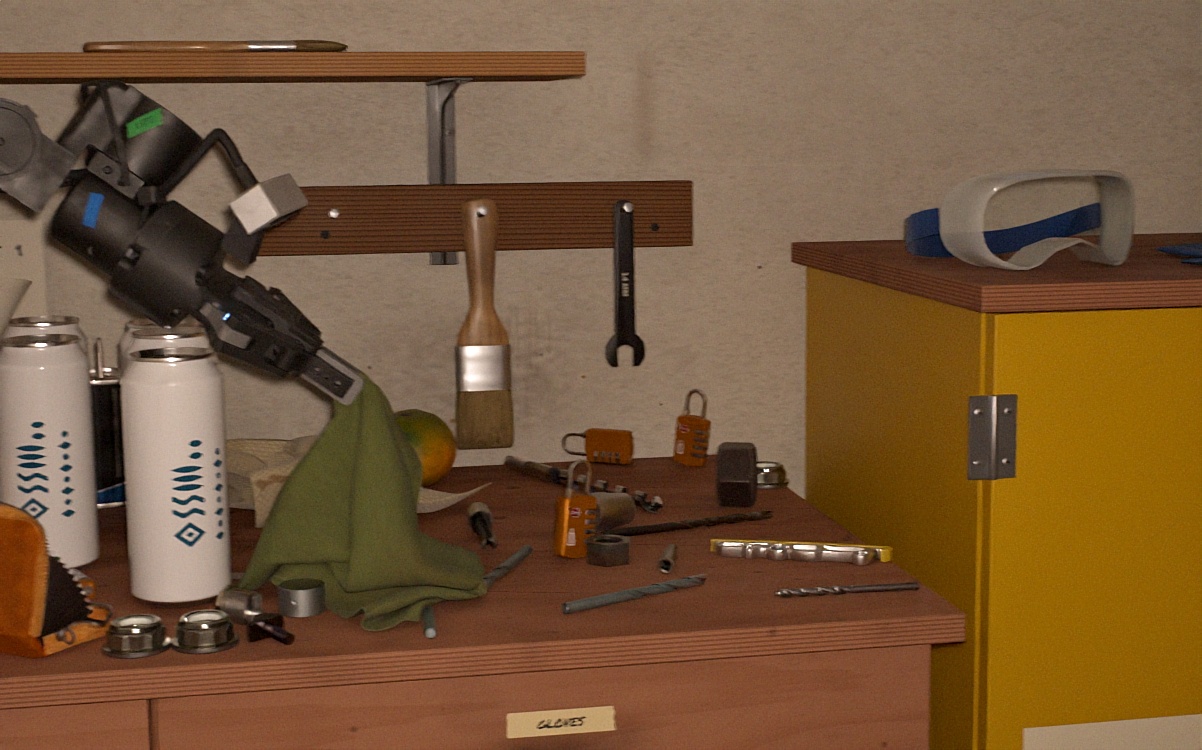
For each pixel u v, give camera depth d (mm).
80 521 1205
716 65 1585
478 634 1058
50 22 1470
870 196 1630
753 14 1586
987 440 1202
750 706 1089
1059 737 1245
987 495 1218
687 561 1228
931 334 1308
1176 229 1695
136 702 1014
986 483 1219
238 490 1418
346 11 1516
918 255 1397
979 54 1632
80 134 1101
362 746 1044
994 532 1214
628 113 1575
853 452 1499
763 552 1234
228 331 1076
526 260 1575
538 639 1046
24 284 1153
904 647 1104
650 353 1609
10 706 986
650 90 1576
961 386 1253
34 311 1487
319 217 1506
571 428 1604
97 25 1477
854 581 1170
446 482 1507
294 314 1146
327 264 1541
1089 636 1239
